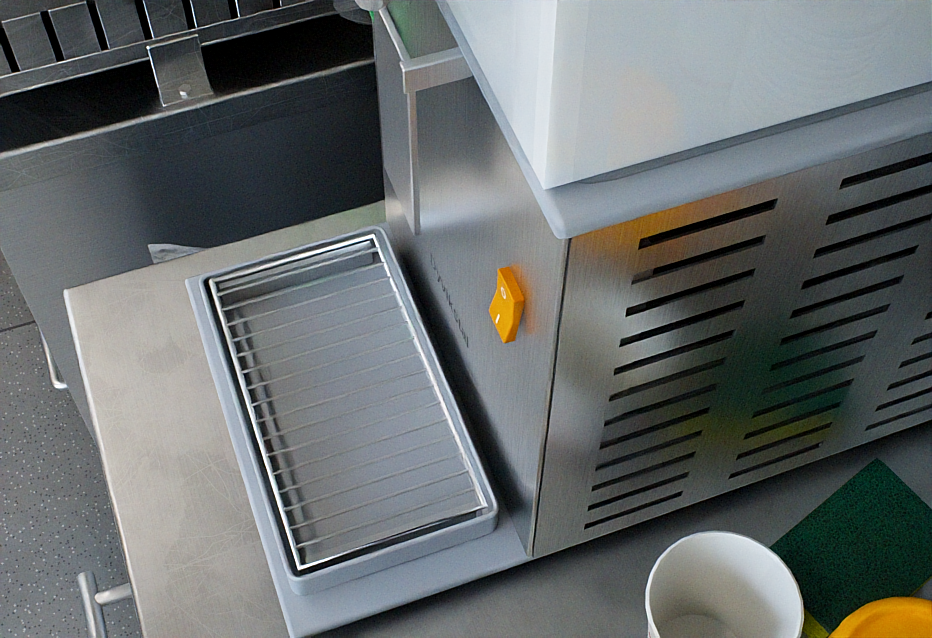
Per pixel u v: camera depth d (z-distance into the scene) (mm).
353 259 827
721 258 532
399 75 550
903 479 779
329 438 740
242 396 780
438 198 678
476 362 706
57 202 1035
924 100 505
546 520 688
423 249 762
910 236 578
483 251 613
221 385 788
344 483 748
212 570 741
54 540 1716
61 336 1172
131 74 1019
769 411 681
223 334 805
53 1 911
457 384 781
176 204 1087
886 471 744
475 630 722
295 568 717
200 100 1004
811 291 586
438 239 710
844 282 590
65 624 1650
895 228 829
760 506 767
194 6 961
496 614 728
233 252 870
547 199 475
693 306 556
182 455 783
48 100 1003
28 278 1094
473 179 591
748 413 671
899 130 498
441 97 606
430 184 688
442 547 722
